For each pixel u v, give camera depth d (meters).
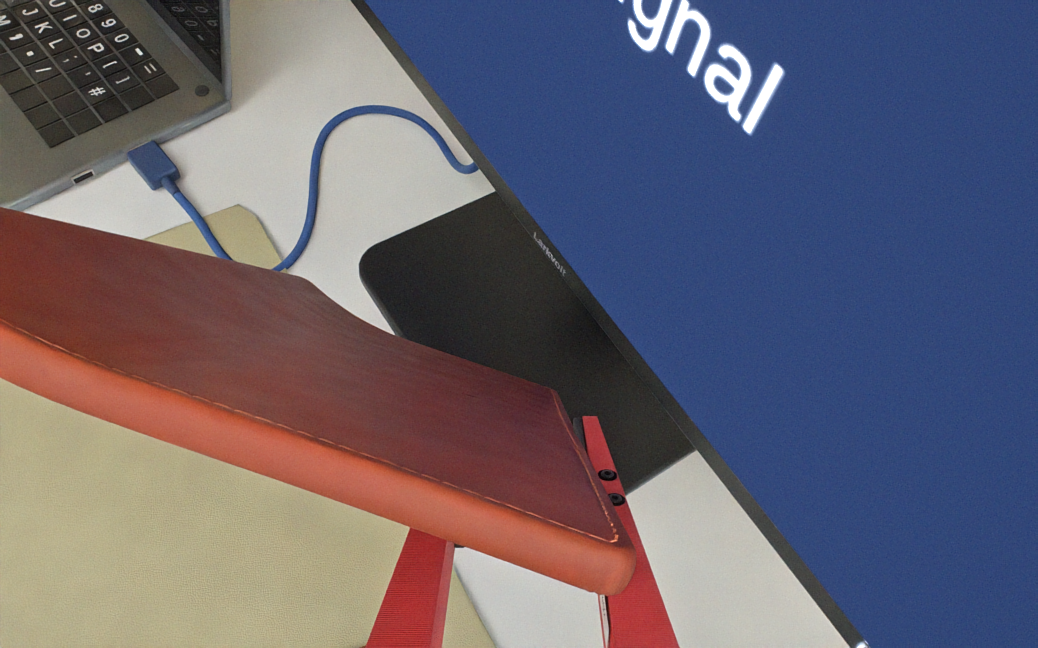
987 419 0.204
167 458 0.418
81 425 0.421
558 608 0.408
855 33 0.186
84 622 0.375
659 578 0.421
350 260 0.497
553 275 0.493
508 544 0.075
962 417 0.211
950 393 0.211
